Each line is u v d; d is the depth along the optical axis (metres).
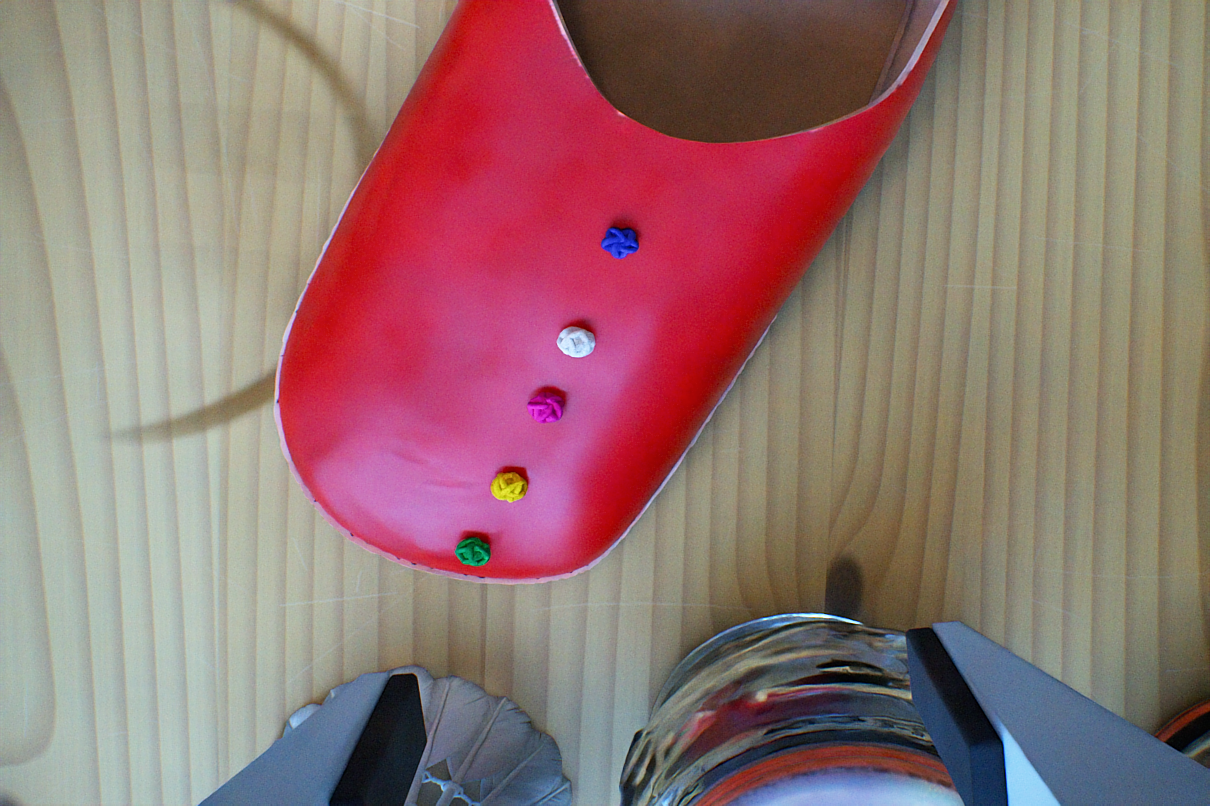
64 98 0.441
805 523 0.451
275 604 0.454
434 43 0.439
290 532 0.452
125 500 0.452
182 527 0.452
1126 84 0.439
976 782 0.123
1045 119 0.440
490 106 0.405
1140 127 0.440
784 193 0.406
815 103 0.435
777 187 0.405
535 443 0.424
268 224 0.444
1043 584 0.452
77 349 0.448
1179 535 0.451
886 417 0.448
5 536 0.453
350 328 0.426
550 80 0.401
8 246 0.445
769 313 0.424
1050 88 0.439
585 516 0.431
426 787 0.459
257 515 0.452
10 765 0.460
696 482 0.450
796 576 0.452
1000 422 0.448
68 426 0.450
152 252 0.445
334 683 0.456
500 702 0.454
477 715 0.446
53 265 0.446
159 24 0.439
